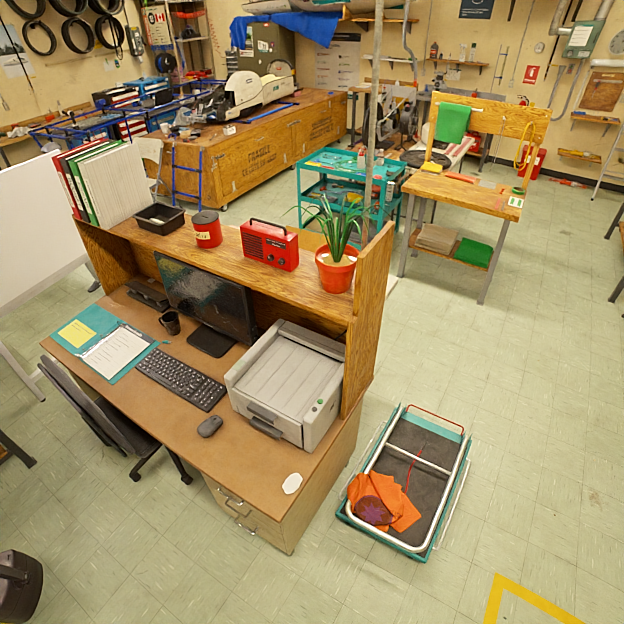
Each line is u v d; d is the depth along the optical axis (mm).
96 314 1892
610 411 2158
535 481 1873
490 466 1962
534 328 2743
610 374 2374
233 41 5845
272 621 1470
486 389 2354
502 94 4737
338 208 3141
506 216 2391
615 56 3899
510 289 3101
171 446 1336
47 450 2098
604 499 1768
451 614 1456
